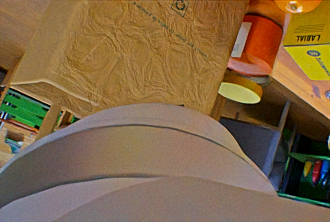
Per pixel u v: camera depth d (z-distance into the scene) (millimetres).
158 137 71
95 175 57
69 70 358
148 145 67
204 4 461
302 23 499
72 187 55
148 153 64
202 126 112
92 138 70
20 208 53
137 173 58
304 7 444
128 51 397
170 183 54
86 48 368
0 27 4360
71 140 71
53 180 58
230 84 567
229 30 489
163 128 75
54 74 349
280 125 3362
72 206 50
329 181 3909
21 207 54
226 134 118
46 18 437
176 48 437
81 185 55
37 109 5505
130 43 399
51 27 405
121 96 394
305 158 3967
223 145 79
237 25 496
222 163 69
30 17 3688
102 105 381
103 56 380
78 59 363
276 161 3757
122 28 392
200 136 78
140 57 407
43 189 57
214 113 3005
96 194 52
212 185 53
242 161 78
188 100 451
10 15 3838
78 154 65
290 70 731
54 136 76
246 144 3404
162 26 423
